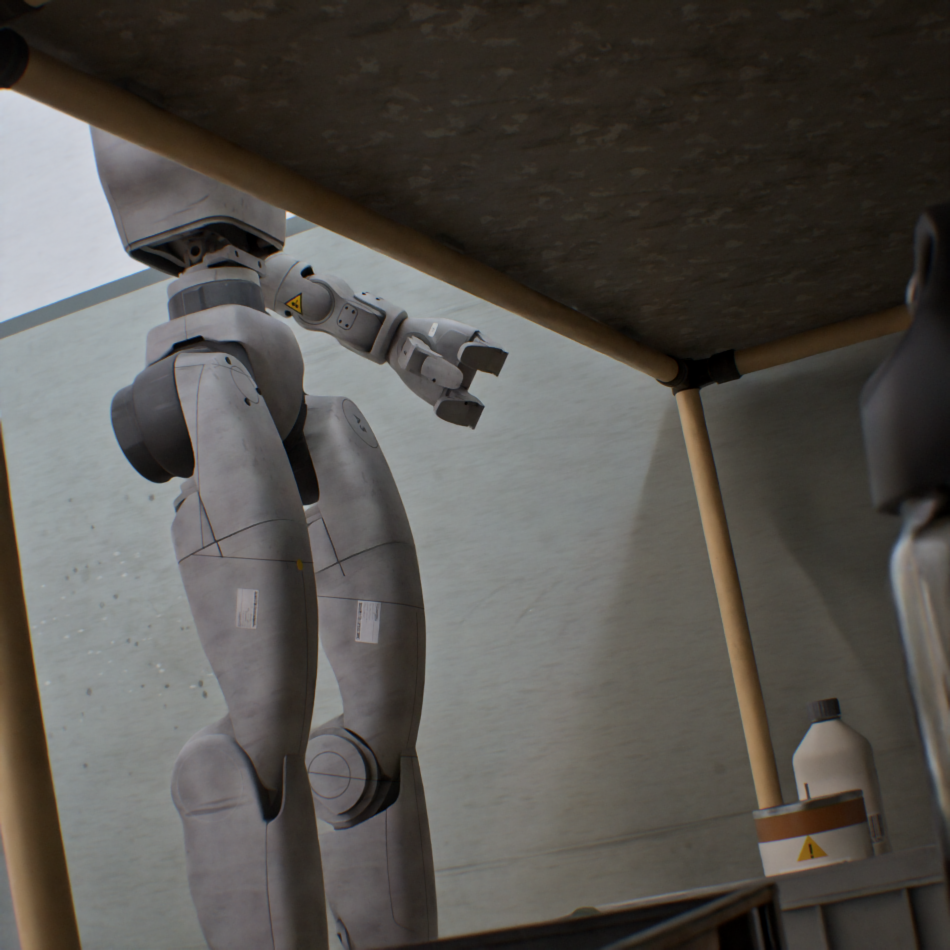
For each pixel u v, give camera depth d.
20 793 0.830
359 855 1.634
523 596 2.202
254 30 1.047
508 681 2.199
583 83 1.219
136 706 2.419
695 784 2.089
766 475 2.091
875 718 2.009
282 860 1.405
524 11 1.089
